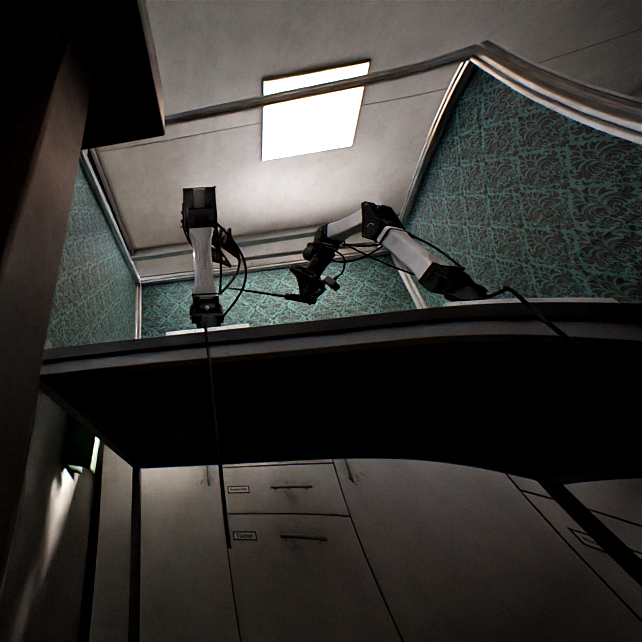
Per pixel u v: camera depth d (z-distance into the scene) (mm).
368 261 2104
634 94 2604
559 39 2333
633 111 1045
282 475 1783
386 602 1540
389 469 1726
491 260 1400
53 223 267
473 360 943
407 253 1075
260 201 3159
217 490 1797
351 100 2477
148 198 3134
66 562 1581
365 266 2090
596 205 1115
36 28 345
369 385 1075
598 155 1101
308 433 1417
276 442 1507
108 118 512
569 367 928
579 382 976
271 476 1789
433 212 1678
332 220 3323
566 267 1193
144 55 452
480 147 1370
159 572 1665
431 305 1814
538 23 2262
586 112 1078
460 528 1618
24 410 198
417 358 945
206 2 2081
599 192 1107
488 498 1658
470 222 1462
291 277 2149
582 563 1591
